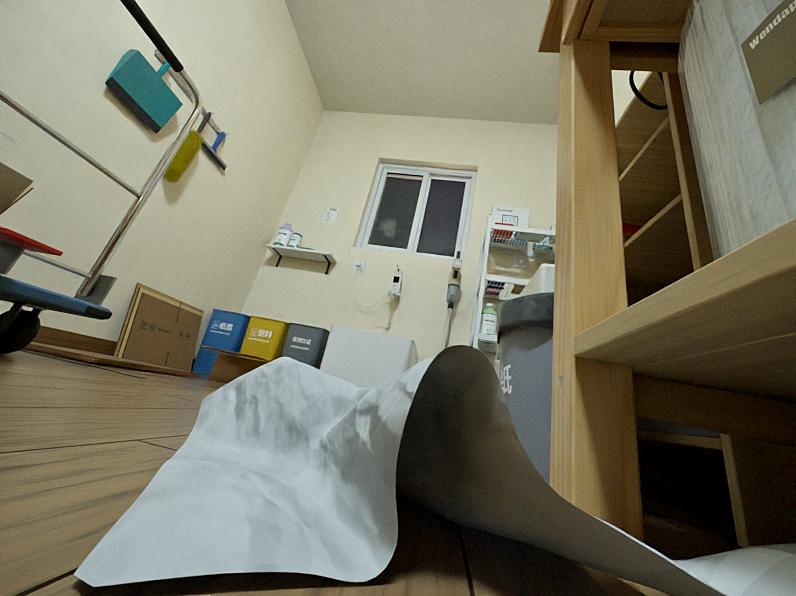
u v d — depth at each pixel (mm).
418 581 124
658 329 184
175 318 1655
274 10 2112
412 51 2344
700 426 276
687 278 158
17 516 112
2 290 548
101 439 219
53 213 1137
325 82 2721
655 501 484
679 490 563
